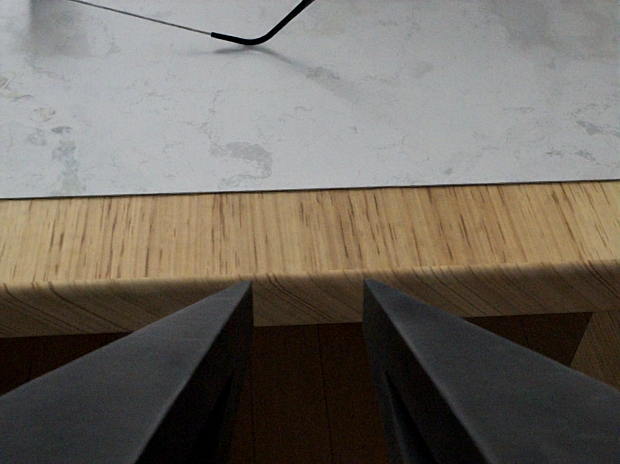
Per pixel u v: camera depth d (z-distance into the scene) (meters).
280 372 1.073
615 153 0.320
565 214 0.298
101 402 0.090
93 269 0.273
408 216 0.294
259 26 0.368
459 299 0.287
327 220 0.292
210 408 0.112
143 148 0.312
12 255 0.276
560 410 0.086
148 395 0.092
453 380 0.096
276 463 0.988
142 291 0.271
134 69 0.344
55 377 0.097
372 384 1.066
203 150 0.313
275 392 1.053
